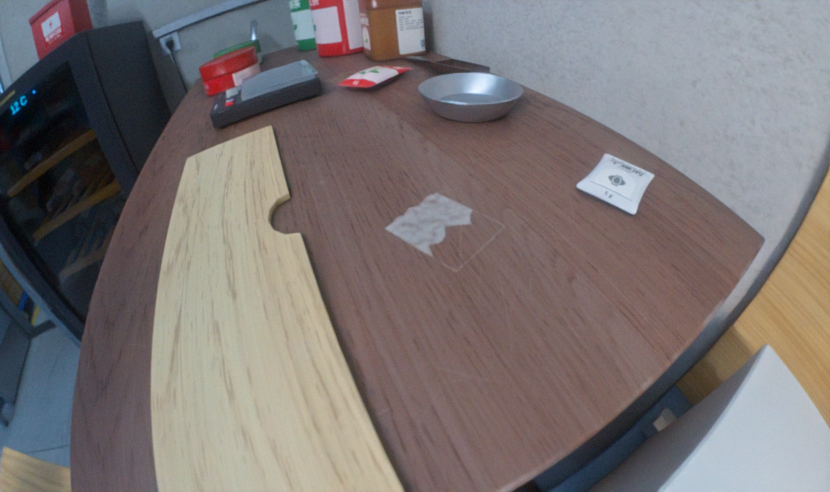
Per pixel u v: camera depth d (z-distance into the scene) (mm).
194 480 84
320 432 101
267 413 106
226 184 225
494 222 178
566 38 275
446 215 185
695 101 183
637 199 177
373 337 134
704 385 223
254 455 94
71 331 919
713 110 171
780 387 92
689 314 122
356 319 141
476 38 405
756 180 155
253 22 790
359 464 93
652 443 184
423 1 476
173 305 144
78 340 950
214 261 166
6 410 785
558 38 285
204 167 253
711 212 172
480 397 112
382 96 337
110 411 103
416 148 244
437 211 188
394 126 276
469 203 192
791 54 89
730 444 85
